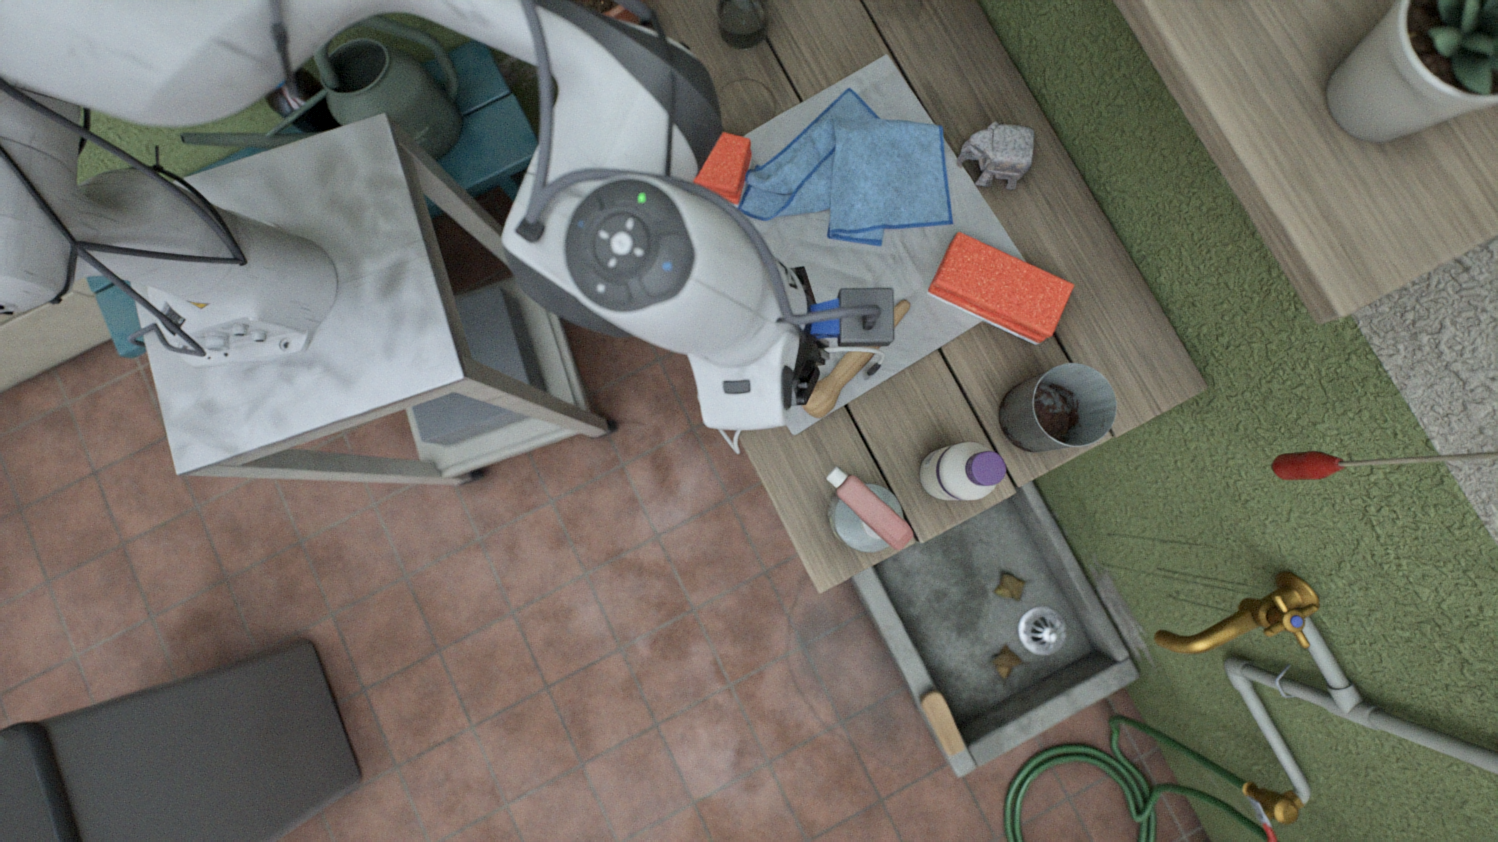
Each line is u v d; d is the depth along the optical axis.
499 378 0.974
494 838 1.542
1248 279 0.679
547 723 1.571
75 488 1.642
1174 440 0.928
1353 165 0.411
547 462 1.643
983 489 0.650
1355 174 0.410
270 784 1.317
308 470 1.024
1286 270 0.421
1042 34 0.788
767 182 0.788
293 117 1.091
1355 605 0.757
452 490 1.636
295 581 1.613
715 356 0.436
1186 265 0.750
